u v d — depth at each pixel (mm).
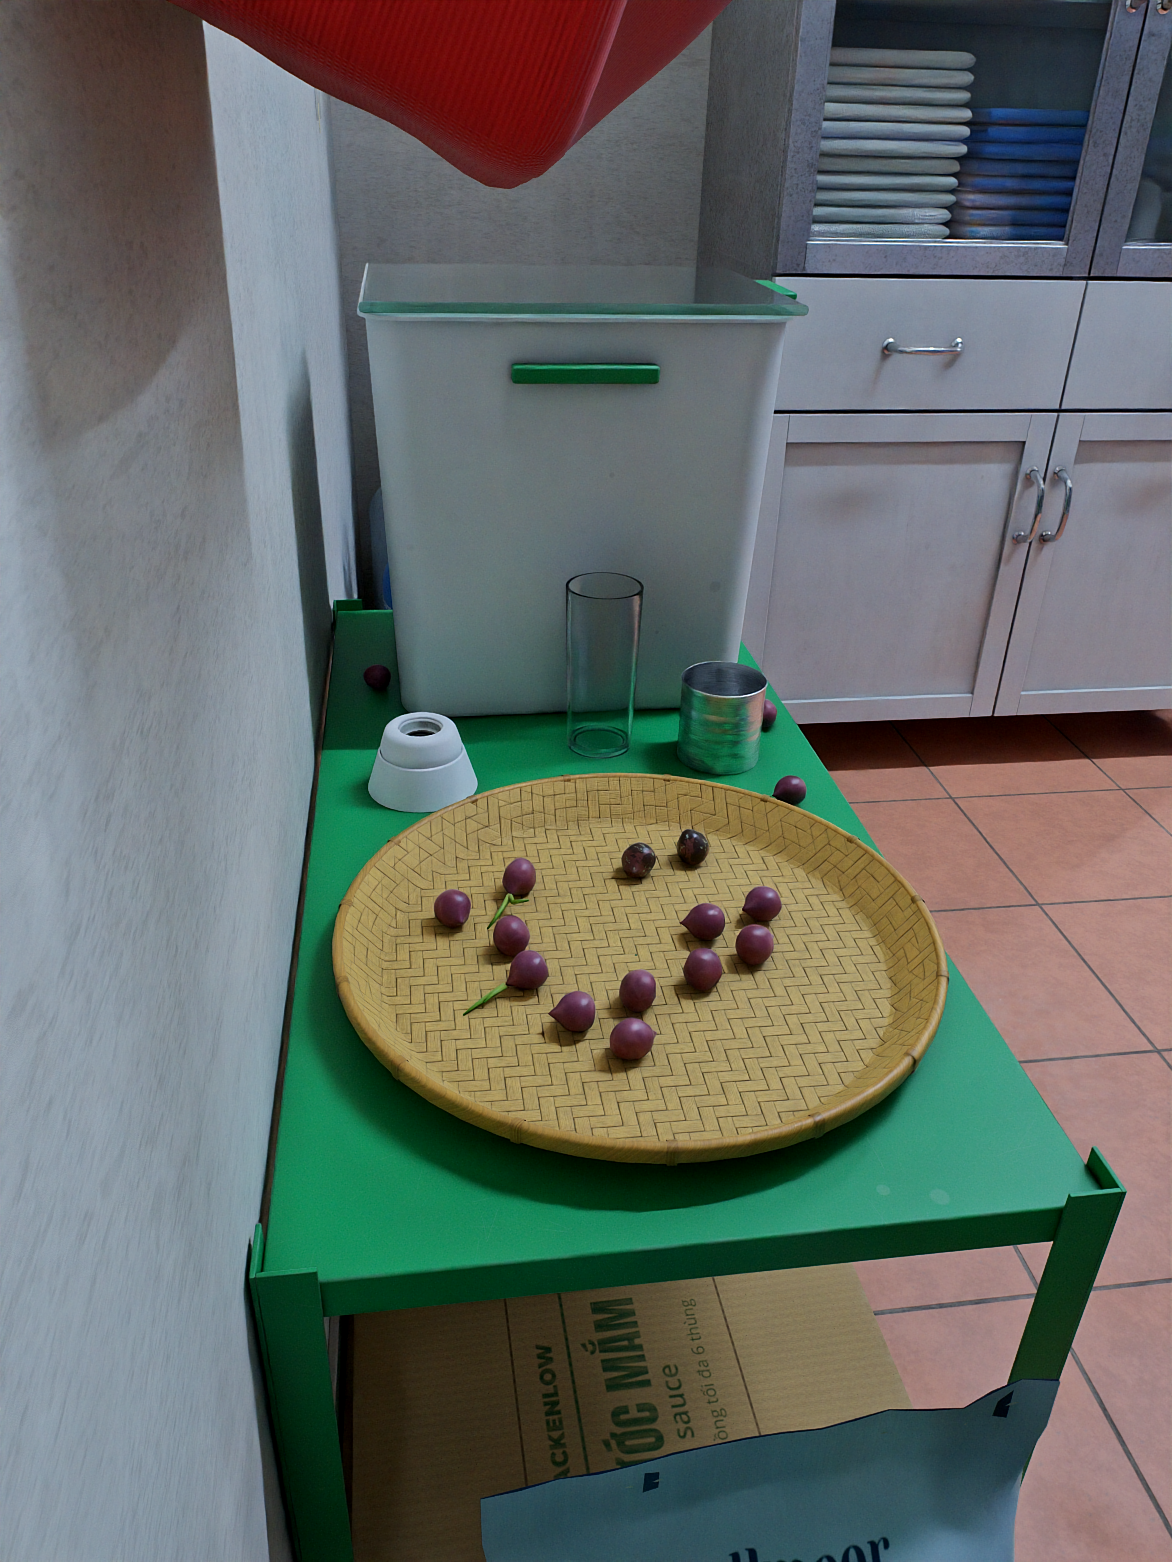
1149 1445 982
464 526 1009
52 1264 291
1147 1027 1441
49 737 307
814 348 1625
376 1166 634
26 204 308
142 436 429
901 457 1727
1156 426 1750
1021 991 1495
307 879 870
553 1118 664
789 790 964
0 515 278
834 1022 741
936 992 722
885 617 1851
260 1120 637
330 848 906
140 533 419
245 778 639
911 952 780
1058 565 1849
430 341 928
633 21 411
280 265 947
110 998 353
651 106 1863
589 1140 610
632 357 956
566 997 721
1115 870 1746
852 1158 647
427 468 979
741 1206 617
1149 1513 933
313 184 1358
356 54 328
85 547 348
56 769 311
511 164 350
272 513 817
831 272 1579
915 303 1614
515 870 839
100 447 370
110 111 403
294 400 1013
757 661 1849
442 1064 699
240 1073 580
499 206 1903
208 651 544
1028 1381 504
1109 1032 1431
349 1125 659
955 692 1937
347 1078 691
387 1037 688
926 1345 1057
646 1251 593
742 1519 496
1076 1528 922
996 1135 665
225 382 632
